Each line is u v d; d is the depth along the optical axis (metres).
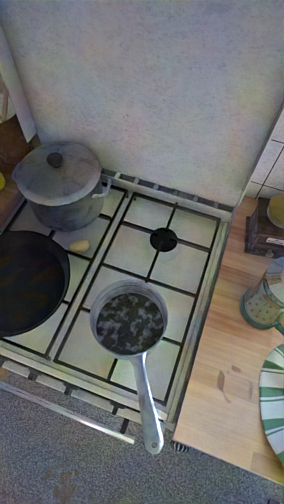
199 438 0.611
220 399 0.646
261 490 1.245
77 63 0.645
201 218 0.901
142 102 0.671
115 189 0.908
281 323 0.726
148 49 0.571
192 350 0.718
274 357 0.679
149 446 0.511
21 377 1.413
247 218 0.852
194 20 0.506
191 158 0.756
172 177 0.835
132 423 1.341
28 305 0.706
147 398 0.557
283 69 0.521
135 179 0.897
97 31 0.575
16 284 0.729
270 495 1.239
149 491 1.232
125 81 0.642
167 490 1.235
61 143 0.771
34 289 0.724
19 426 1.322
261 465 0.593
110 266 0.783
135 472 1.259
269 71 0.531
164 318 0.670
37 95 0.754
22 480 1.236
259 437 0.615
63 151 0.746
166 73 0.598
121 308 0.711
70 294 0.780
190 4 0.490
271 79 0.541
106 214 0.897
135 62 0.600
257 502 1.227
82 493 1.222
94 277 0.767
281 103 0.570
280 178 0.799
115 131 0.767
